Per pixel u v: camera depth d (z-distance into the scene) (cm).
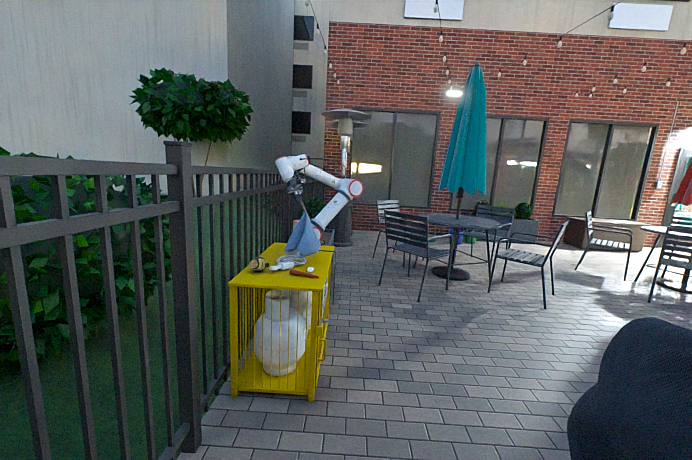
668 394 20.6
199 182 120.7
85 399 72.8
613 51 570.8
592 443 27.2
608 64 575.1
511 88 586.7
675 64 572.6
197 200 118.5
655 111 588.7
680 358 20.4
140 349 93.1
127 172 81.1
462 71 583.1
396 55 580.4
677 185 612.4
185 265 110.8
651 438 20.8
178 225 108.0
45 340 157.6
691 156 601.2
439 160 614.9
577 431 28.6
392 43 576.7
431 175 620.7
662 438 20.2
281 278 154.7
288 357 154.4
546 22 564.3
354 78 589.7
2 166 52.2
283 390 158.4
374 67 585.2
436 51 577.6
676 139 597.3
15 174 54.3
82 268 158.2
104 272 77.5
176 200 106.4
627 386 23.5
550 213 629.8
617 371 25.0
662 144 599.6
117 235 182.7
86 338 184.9
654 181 613.2
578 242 590.5
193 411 122.5
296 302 197.4
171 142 102.3
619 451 24.5
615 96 585.3
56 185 63.0
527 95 588.4
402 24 570.3
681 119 590.3
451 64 581.2
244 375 168.0
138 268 88.4
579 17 561.5
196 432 126.1
